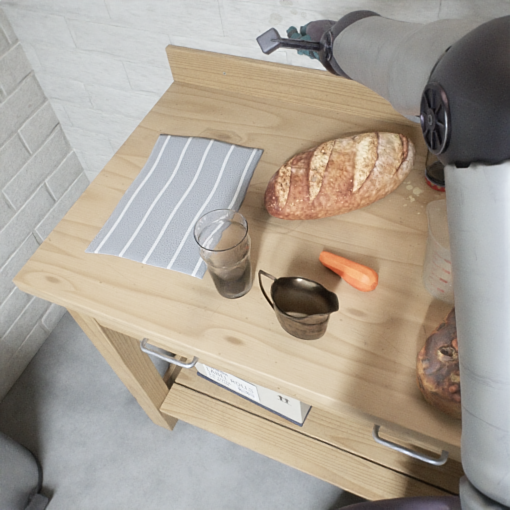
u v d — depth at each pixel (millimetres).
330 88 1154
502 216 294
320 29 748
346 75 625
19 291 1768
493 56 278
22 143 1610
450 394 726
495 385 325
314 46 664
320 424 1487
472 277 319
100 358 1896
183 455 1665
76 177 1873
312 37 751
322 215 997
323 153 1016
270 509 1548
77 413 1785
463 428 367
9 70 1490
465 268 323
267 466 1619
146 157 1178
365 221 1008
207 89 1298
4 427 1784
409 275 928
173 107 1271
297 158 1024
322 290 818
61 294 985
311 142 1149
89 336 1247
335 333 878
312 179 989
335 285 932
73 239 1061
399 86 384
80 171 1877
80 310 985
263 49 656
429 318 876
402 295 906
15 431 1771
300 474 1595
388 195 1039
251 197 1075
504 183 288
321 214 994
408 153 1016
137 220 1067
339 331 880
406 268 937
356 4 1005
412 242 968
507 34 279
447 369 735
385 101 1121
